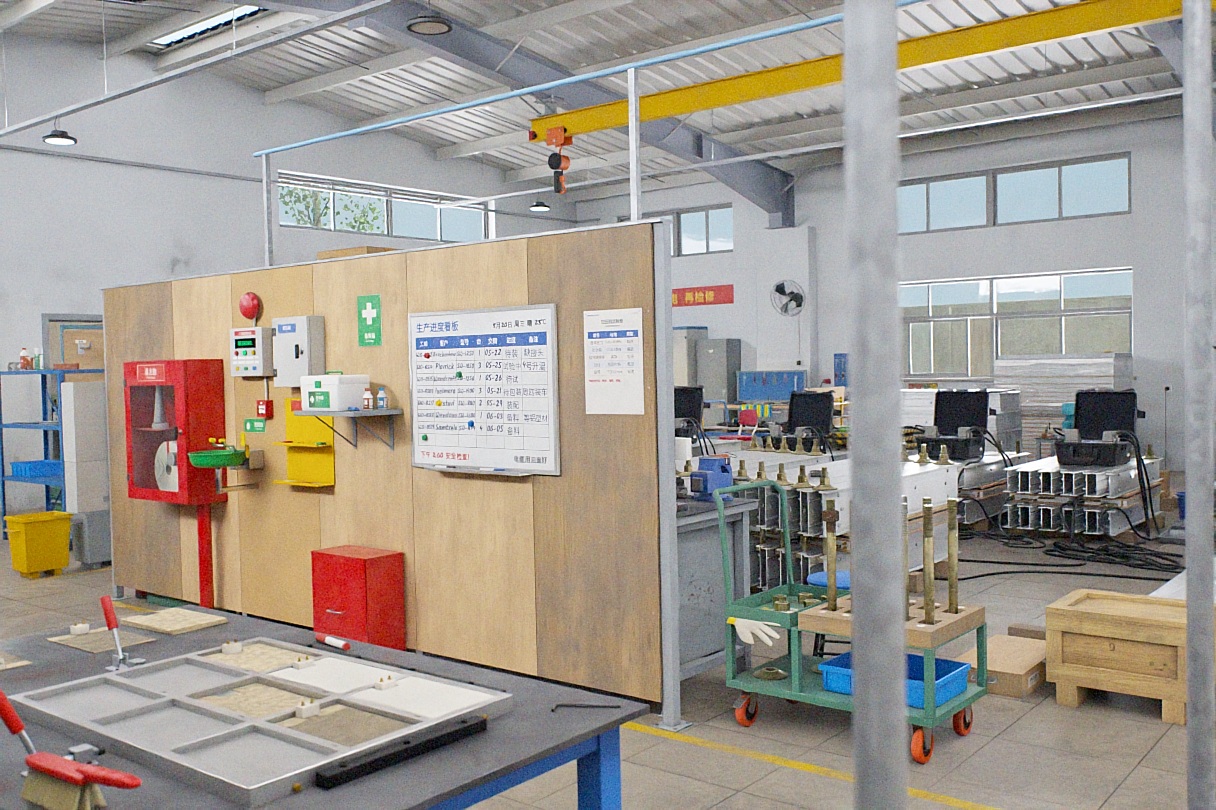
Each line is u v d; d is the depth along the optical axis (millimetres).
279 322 5697
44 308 12262
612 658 4529
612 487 4494
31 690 2268
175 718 2014
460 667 2370
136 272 13085
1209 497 1477
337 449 5608
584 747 2004
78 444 6979
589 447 4562
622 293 4423
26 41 12105
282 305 5854
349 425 5540
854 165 710
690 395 11707
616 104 11905
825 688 4209
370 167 15776
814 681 4332
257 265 14352
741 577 4944
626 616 4475
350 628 5221
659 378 4344
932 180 15408
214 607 6531
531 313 4716
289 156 14725
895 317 710
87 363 10418
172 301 6534
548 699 2129
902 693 719
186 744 1830
